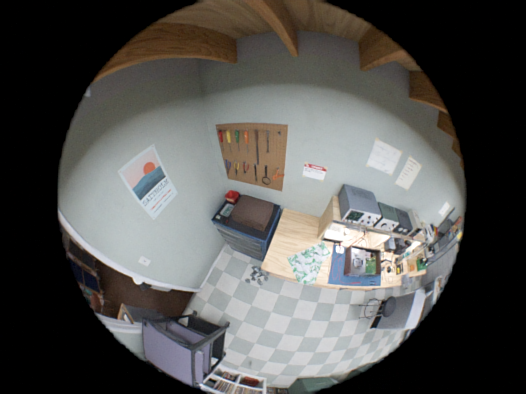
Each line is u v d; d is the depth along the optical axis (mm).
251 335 827
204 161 1042
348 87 362
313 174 895
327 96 468
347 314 837
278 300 1236
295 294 1278
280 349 616
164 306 919
